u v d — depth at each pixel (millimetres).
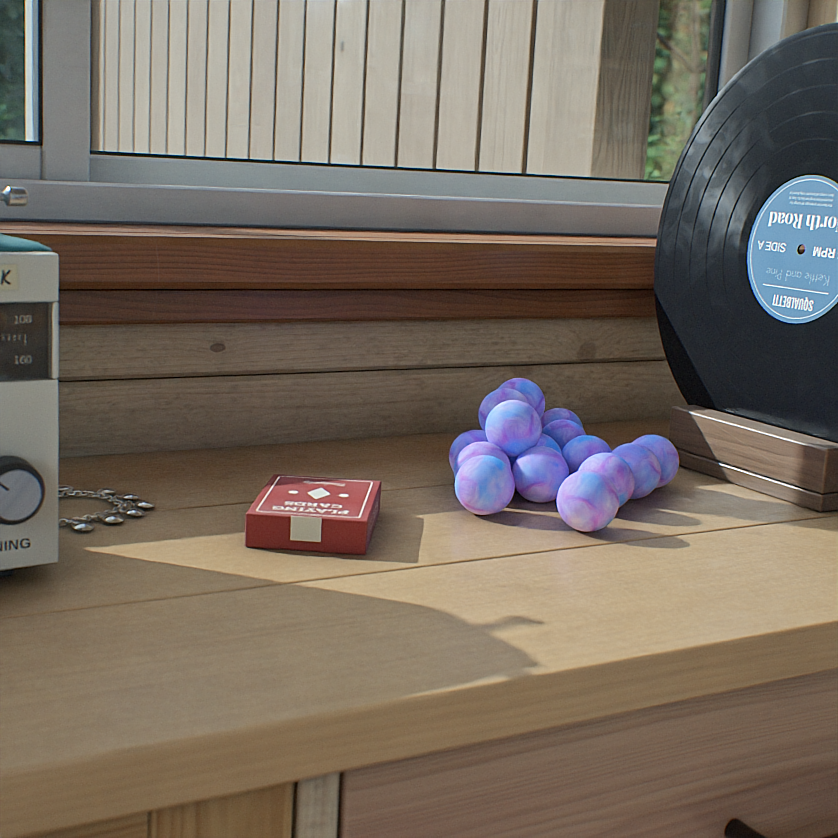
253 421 947
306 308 934
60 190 930
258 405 947
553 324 1065
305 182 1068
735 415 939
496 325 1037
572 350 1080
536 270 997
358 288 929
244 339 931
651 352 1123
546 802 580
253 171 1043
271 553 691
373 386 992
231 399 935
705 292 969
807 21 1250
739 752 637
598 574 686
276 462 897
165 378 912
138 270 841
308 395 966
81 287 829
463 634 588
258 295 913
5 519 592
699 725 620
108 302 861
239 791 484
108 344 882
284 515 695
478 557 705
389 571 676
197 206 983
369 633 583
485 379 1042
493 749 559
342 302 947
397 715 513
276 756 489
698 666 592
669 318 1002
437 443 986
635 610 633
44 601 600
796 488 856
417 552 708
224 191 991
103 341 880
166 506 771
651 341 1121
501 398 859
